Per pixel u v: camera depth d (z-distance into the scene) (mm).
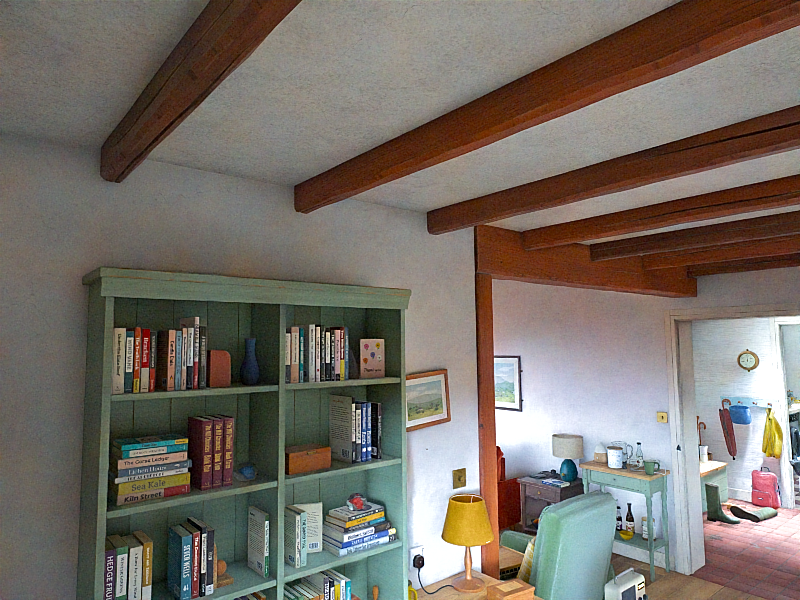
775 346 6135
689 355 4612
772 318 6171
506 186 2101
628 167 1751
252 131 1535
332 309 2156
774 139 1438
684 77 1250
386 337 2146
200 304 1825
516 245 2911
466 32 1062
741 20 892
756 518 5528
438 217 2434
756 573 4323
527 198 2057
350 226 2257
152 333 1548
